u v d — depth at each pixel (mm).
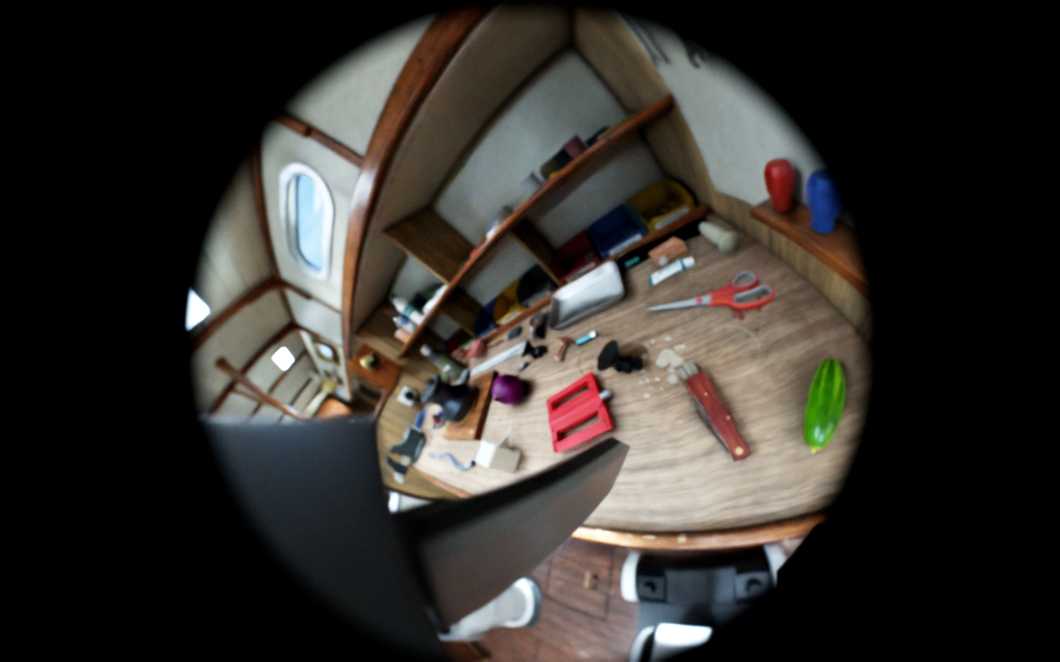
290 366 899
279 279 468
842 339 81
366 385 1755
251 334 455
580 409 307
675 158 316
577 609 514
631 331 344
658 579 363
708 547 95
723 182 208
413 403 997
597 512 204
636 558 497
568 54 235
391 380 937
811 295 123
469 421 531
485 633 407
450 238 672
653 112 185
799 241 90
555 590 642
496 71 217
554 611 551
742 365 175
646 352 298
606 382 324
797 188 83
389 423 857
